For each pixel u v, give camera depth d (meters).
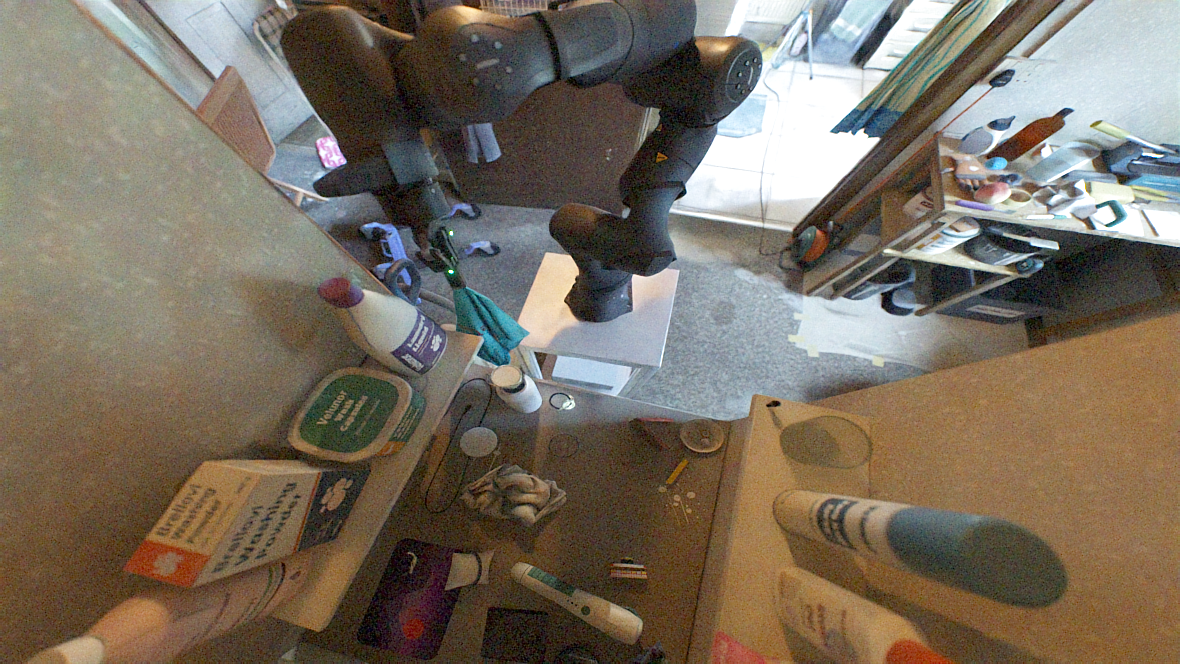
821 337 1.922
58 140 0.220
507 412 0.884
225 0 2.158
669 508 0.782
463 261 2.196
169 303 0.302
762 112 2.798
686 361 1.875
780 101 2.867
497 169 2.090
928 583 0.318
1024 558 0.210
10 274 0.221
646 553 0.745
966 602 0.286
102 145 0.238
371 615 0.705
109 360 0.279
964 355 1.862
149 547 0.297
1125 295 1.668
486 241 2.099
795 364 1.857
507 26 0.328
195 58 2.151
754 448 0.435
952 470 0.333
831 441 0.437
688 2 0.462
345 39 0.332
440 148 2.122
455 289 0.548
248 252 0.348
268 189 0.345
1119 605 0.213
